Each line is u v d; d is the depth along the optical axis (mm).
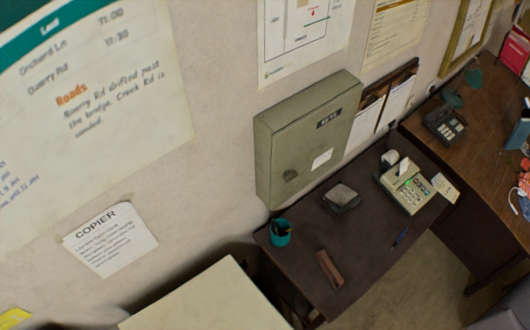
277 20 664
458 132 1560
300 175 1058
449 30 1383
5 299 596
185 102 658
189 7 513
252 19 623
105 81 499
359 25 869
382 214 1382
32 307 700
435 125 1572
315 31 766
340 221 1367
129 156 650
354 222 1363
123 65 503
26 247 574
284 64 780
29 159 469
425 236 2084
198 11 531
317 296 1178
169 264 1090
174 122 675
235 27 610
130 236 828
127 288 1011
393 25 986
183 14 516
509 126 1667
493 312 1283
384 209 1397
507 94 1865
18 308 651
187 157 782
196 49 588
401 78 1273
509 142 1495
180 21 522
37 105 425
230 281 1069
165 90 603
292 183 1059
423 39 1231
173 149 728
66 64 424
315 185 1489
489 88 1881
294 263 1260
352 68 1007
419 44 1235
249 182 1066
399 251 1276
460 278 1867
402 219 1365
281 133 811
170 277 1166
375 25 917
